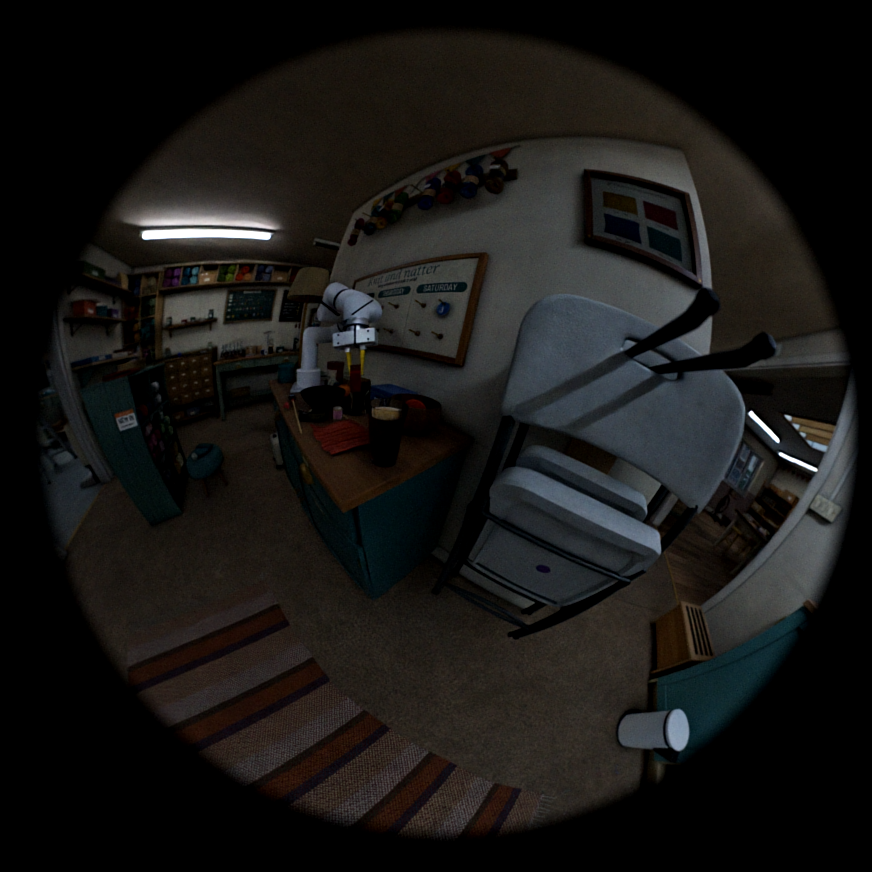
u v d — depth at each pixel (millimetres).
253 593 355
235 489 802
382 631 493
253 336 1672
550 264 366
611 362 205
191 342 765
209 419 1269
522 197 288
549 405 270
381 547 453
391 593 691
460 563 670
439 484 592
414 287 632
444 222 485
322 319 543
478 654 441
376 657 363
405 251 628
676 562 655
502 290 478
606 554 211
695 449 121
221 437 1145
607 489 290
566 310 211
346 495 293
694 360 82
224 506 638
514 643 486
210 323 930
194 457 500
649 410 182
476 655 436
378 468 384
